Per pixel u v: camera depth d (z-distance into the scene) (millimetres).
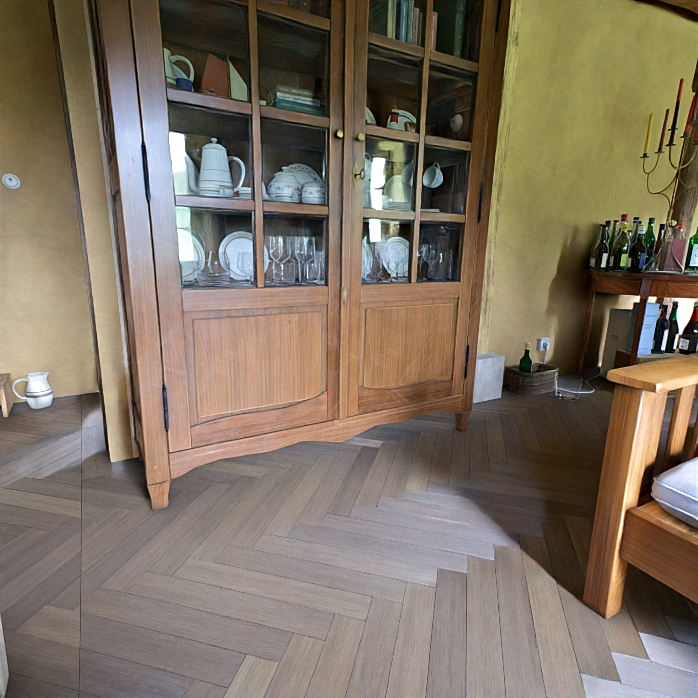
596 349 3417
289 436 1714
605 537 1097
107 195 1640
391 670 975
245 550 1331
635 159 3155
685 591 971
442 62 1711
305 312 1646
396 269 2261
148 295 1362
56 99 2304
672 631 1102
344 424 1833
